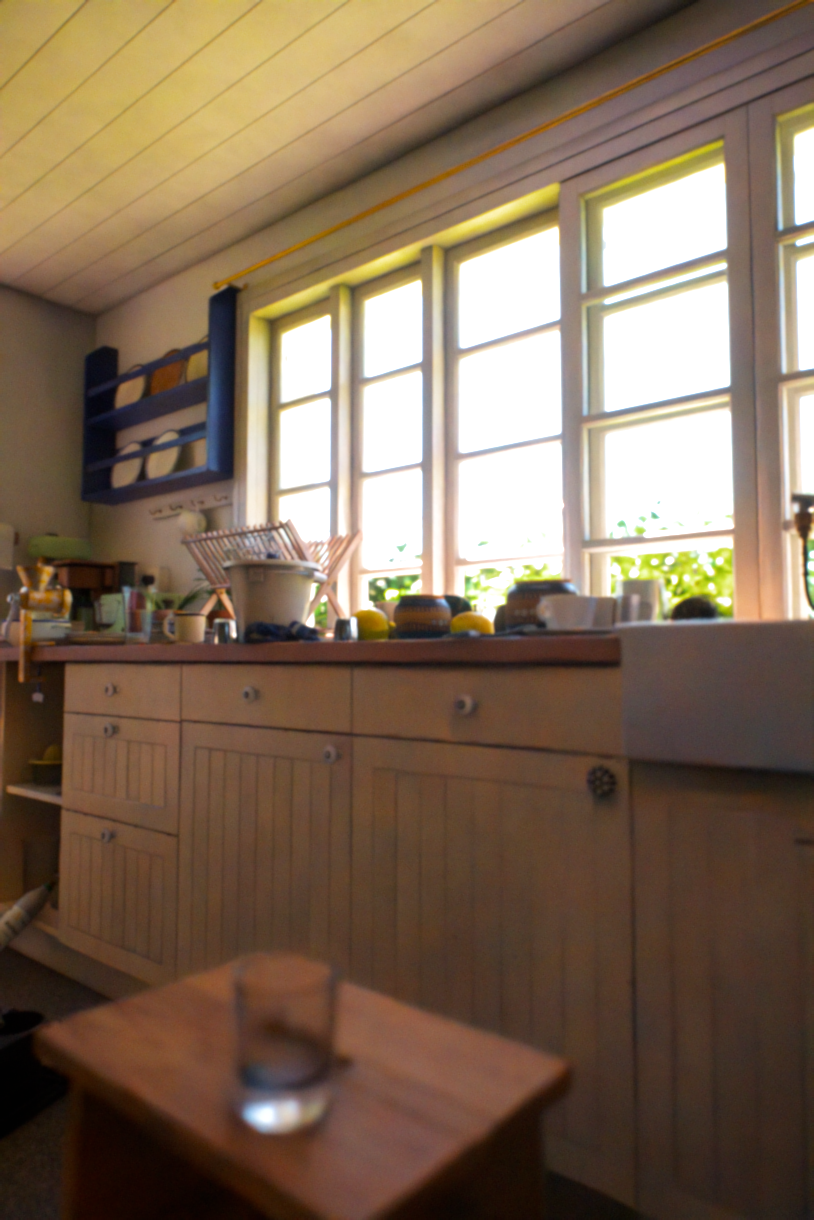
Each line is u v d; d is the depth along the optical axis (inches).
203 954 63.59
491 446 81.79
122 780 72.29
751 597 61.33
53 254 110.71
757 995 37.05
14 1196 47.90
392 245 86.77
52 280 118.10
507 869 46.03
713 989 38.36
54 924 81.62
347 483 93.54
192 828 65.29
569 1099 42.89
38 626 93.32
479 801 47.48
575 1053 42.79
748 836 37.61
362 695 53.92
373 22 70.22
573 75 75.36
